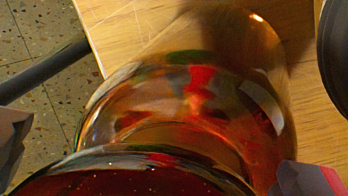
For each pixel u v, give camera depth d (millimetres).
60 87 972
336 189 89
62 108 986
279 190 96
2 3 916
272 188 98
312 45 195
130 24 188
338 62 87
